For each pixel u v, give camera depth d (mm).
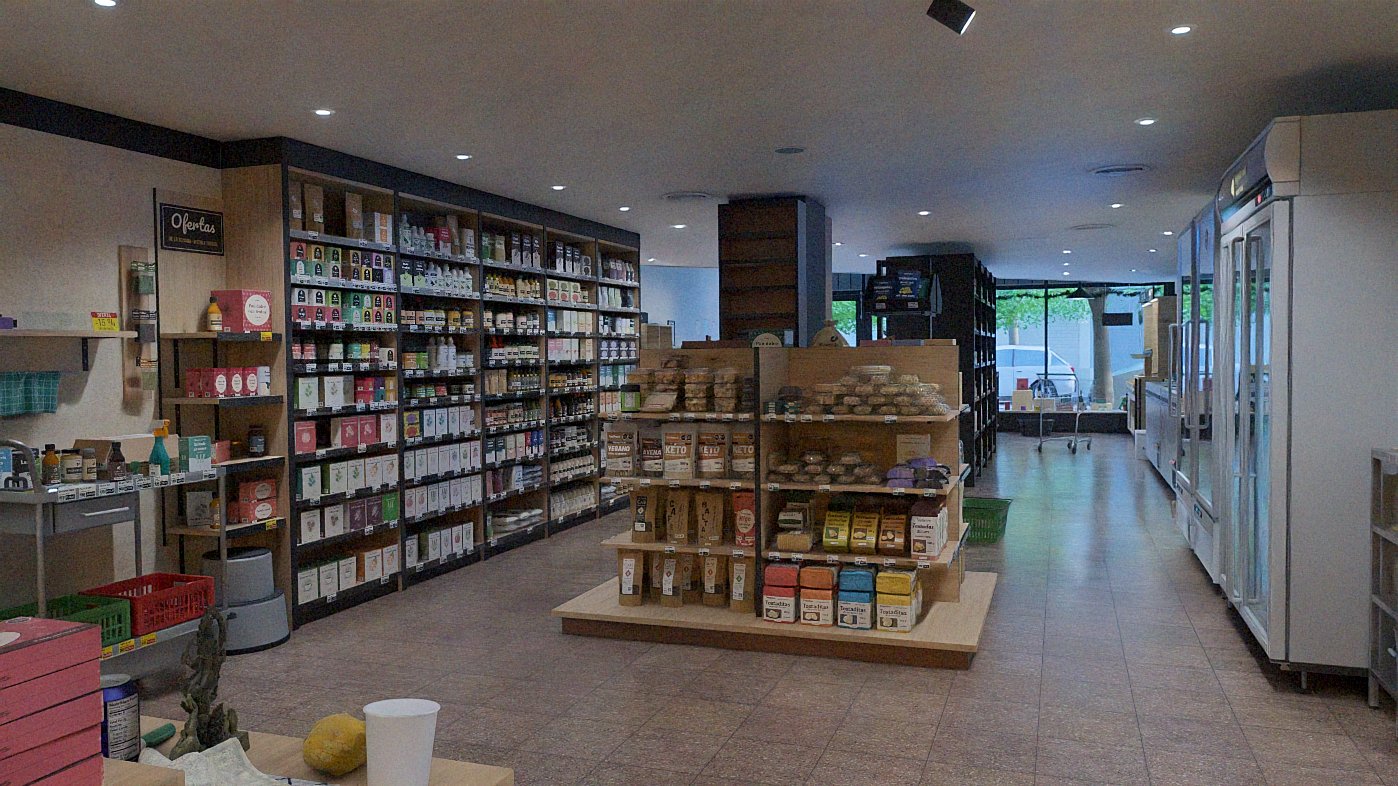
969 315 9308
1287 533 3656
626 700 3698
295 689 3860
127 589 4024
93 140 4097
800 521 4432
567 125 4473
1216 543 5123
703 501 4579
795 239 6343
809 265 6627
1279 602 3662
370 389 5229
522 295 6738
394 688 3859
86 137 4067
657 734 3364
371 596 5260
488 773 1103
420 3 2906
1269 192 3666
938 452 4631
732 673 3996
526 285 6794
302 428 4761
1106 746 3222
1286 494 3643
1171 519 7480
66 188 3999
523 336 7022
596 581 5640
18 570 3817
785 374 4790
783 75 3703
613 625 4515
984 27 3177
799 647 4233
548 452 7008
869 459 4738
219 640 1125
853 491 4724
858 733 3354
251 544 4751
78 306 4048
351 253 5080
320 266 4873
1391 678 3420
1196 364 5808
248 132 4544
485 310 6455
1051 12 3042
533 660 4194
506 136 4685
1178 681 3843
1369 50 3468
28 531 3387
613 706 3636
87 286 4086
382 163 5307
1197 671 3959
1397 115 3488
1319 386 3594
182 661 1076
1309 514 3619
